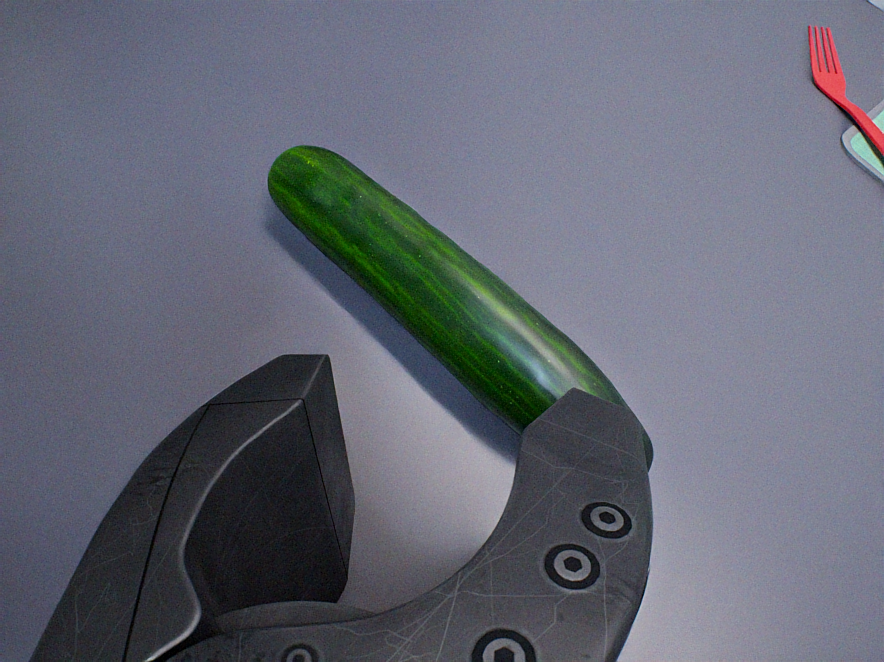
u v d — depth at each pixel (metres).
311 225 0.231
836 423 0.224
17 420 0.206
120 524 0.086
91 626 0.070
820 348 0.243
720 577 0.191
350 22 0.350
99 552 0.081
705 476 0.211
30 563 0.179
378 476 0.206
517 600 0.076
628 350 0.237
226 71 0.320
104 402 0.213
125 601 0.074
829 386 0.233
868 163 0.309
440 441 0.214
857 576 0.191
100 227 0.257
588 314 0.245
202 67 0.322
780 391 0.231
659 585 0.189
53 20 0.352
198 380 0.221
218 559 0.096
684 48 0.357
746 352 0.240
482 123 0.304
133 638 0.069
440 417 0.218
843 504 0.206
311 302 0.242
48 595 0.174
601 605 0.075
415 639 0.071
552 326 0.201
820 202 0.291
